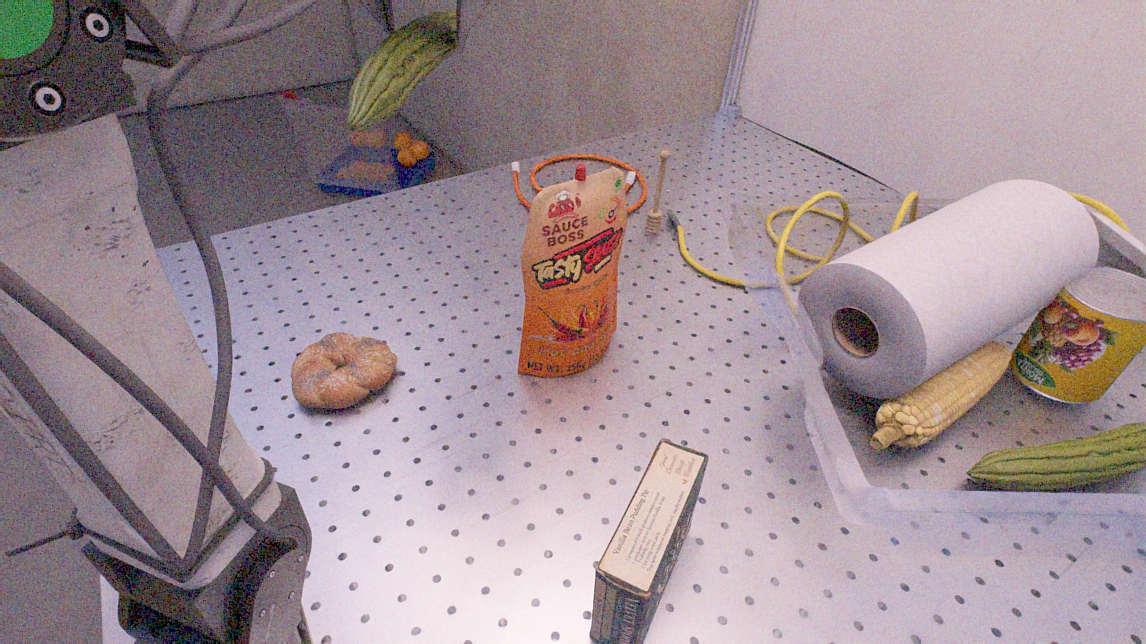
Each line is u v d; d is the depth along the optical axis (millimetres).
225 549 266
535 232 472
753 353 604
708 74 1162
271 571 288
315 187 2298
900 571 434
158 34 164
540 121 1764
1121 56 631
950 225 507
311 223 764
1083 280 529
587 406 545
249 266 690
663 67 1259
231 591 277
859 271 478
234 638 288
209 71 2812
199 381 240
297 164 2437
